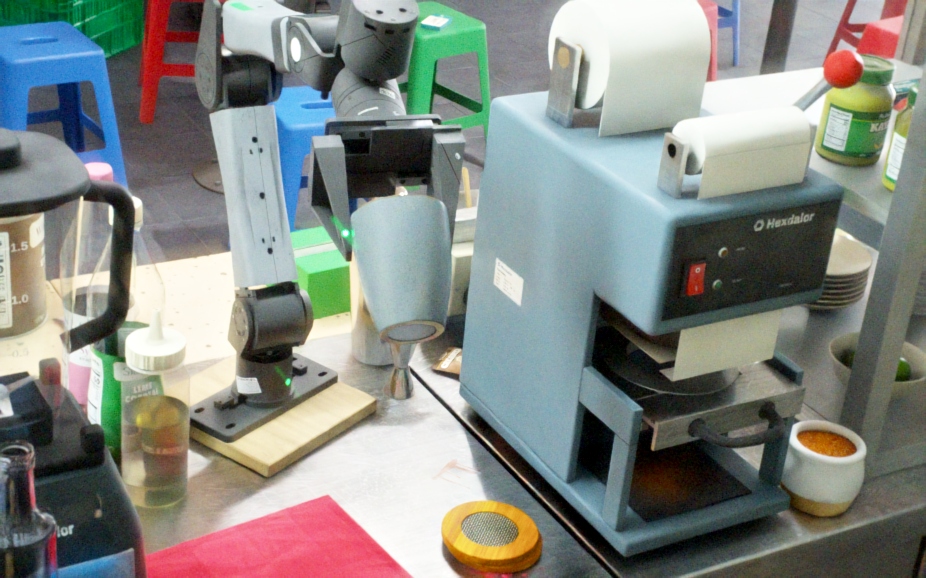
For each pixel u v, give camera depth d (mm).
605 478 1657
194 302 2042
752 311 1530
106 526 1336
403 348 1801
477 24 4575
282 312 1678
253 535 1569
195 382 1790
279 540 1566
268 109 1674
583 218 1538
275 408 1736
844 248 2097
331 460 1703
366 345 1882
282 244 1683
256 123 1668
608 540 1590
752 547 1631
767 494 1664
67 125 4432
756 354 1575
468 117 4641
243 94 1669
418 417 1798
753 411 1572
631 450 1536
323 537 1576
